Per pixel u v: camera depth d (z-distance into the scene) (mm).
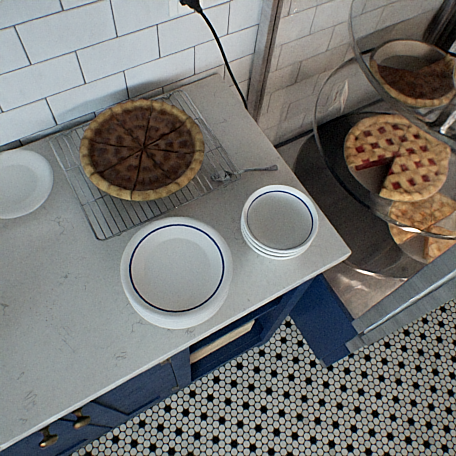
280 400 1530
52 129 877
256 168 867
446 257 725
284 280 775
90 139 820
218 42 768
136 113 862
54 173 842
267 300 768
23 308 723
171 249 726
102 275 757
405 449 1485
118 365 692
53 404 661
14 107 788
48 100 814
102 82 844
